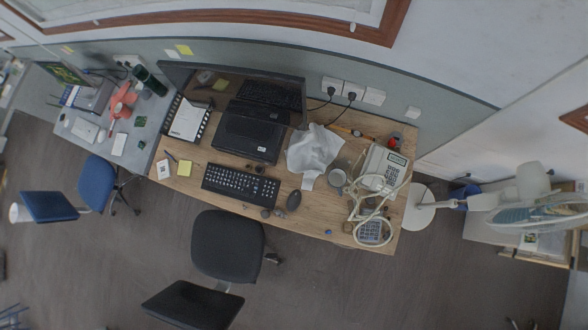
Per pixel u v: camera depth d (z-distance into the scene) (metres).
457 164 1.275
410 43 0.549
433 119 0.896
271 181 0.977
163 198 1.785
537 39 0.328
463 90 0.635
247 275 1.184
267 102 0.699
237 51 0.845
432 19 0.437
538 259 0.995
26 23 0.756
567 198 0.386
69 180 1.934
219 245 1.239
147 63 1.101
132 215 1.772
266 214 0.929
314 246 1.615
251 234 1.235
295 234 1.645
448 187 1.620
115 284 1.627
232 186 0.985
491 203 0.720
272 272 1.591
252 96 0.686
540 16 0.280
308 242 1.625
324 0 0.518
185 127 1.087
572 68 0.323
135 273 1.645
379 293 1.487
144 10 0.645
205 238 1.250
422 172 1.652
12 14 0.670
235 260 1.212
